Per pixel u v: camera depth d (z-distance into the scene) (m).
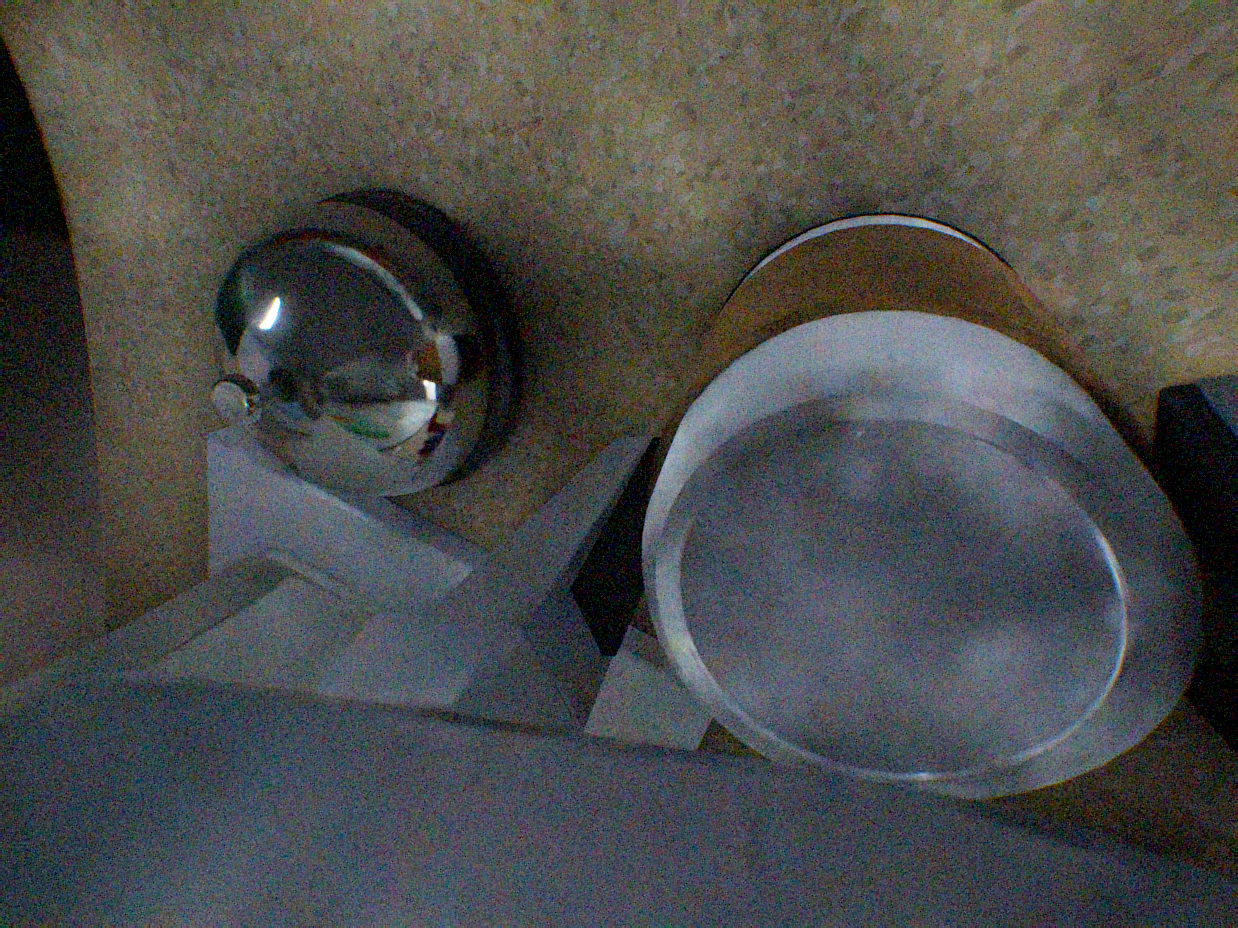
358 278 0.149
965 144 0.130
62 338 0.928
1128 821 0.169
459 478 0.194
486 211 0.172
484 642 0.057
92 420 0.810
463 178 0.171
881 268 0.076
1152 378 0.134
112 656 0.198
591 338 0.174
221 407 0.145
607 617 0.070
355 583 0.225
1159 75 0.120
